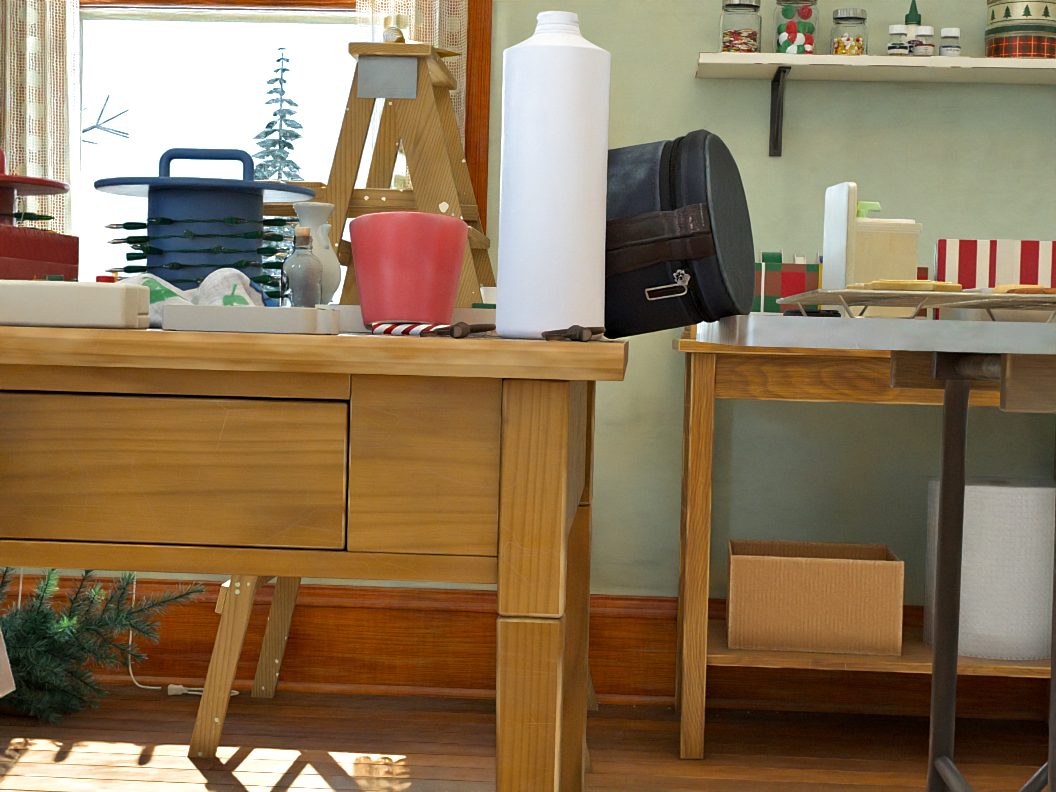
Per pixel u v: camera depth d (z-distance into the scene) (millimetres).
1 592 3204
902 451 3400
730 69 3276
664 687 3422
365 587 3461
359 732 3116
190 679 3469
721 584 3429
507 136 1296
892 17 3376
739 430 3417
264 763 2878
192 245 1780
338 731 3120
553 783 1140
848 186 1577
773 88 3386
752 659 2989
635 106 3410
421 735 3106
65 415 1161
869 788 2822
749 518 3422
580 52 1276
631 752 3022
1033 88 3364
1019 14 3206
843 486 3409
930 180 3381
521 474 1135
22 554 1164
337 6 3479
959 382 1717
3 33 3435
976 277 1744
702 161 1340
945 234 3383
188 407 1156
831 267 1627
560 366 1101
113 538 1161
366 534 1150
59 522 1163
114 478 1160
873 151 3386
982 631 3046
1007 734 3239
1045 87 3363
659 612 3418
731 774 2888
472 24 3403
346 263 3293
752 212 3403
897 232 1582
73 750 2931
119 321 1200
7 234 1431
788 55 3200
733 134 3401
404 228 1526
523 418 1134
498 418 1143
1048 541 3087
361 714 3262
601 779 2833
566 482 1136
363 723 3188
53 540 1170
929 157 3380
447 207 2906
